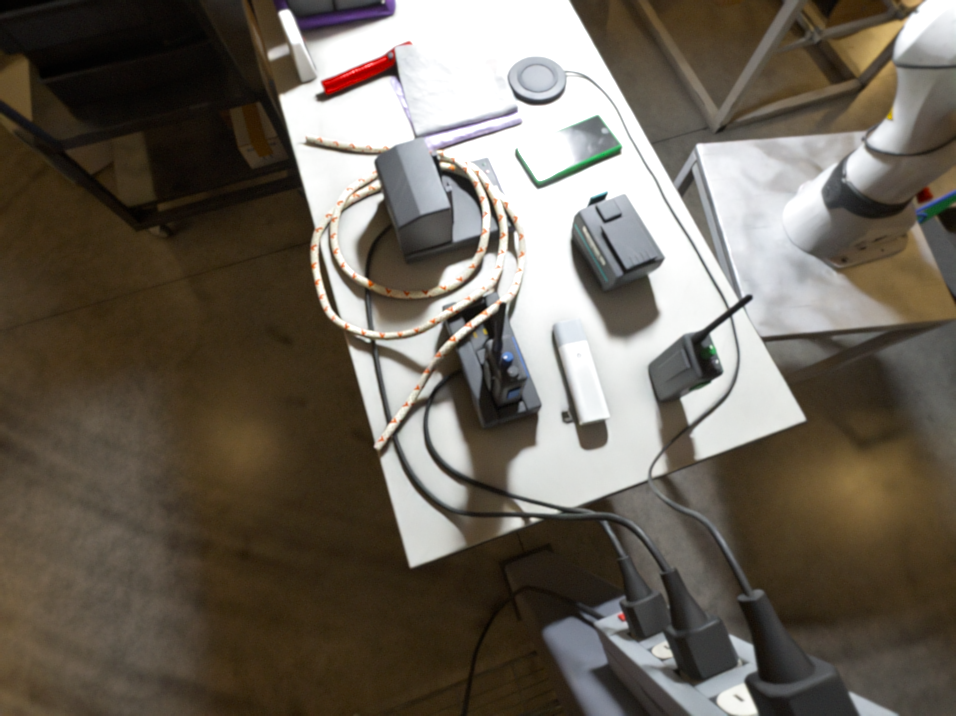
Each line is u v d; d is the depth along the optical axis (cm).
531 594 84.6
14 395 153.2
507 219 67.6
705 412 61.1
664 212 71.0
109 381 154.9
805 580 137.6
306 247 171.1
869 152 71.0
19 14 100.5
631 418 61.1
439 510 57.4
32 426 150.1
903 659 131.4
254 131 148.7
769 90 195.8
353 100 77.4
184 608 134.2
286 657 130.6
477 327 63.7
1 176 179.8
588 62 80.3
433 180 60.5
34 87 126.7
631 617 35.6
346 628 132.9
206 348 158.7
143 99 125.7
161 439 149.1
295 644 131.6
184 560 138.1
